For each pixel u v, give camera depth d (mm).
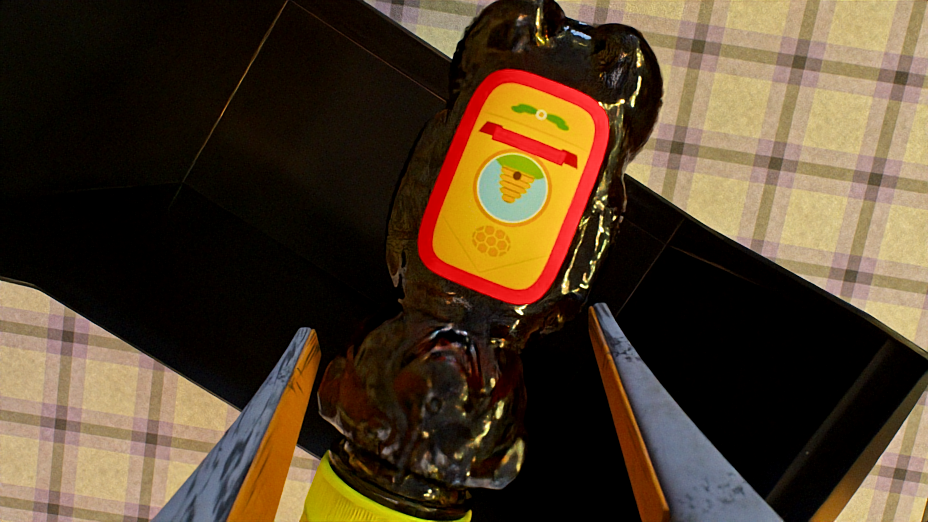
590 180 153
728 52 452
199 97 420
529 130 150
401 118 462
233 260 395
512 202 150
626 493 321
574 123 151
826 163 461
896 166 460
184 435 501
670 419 122
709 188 465
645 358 391
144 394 498
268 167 469
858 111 455
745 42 451
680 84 456
